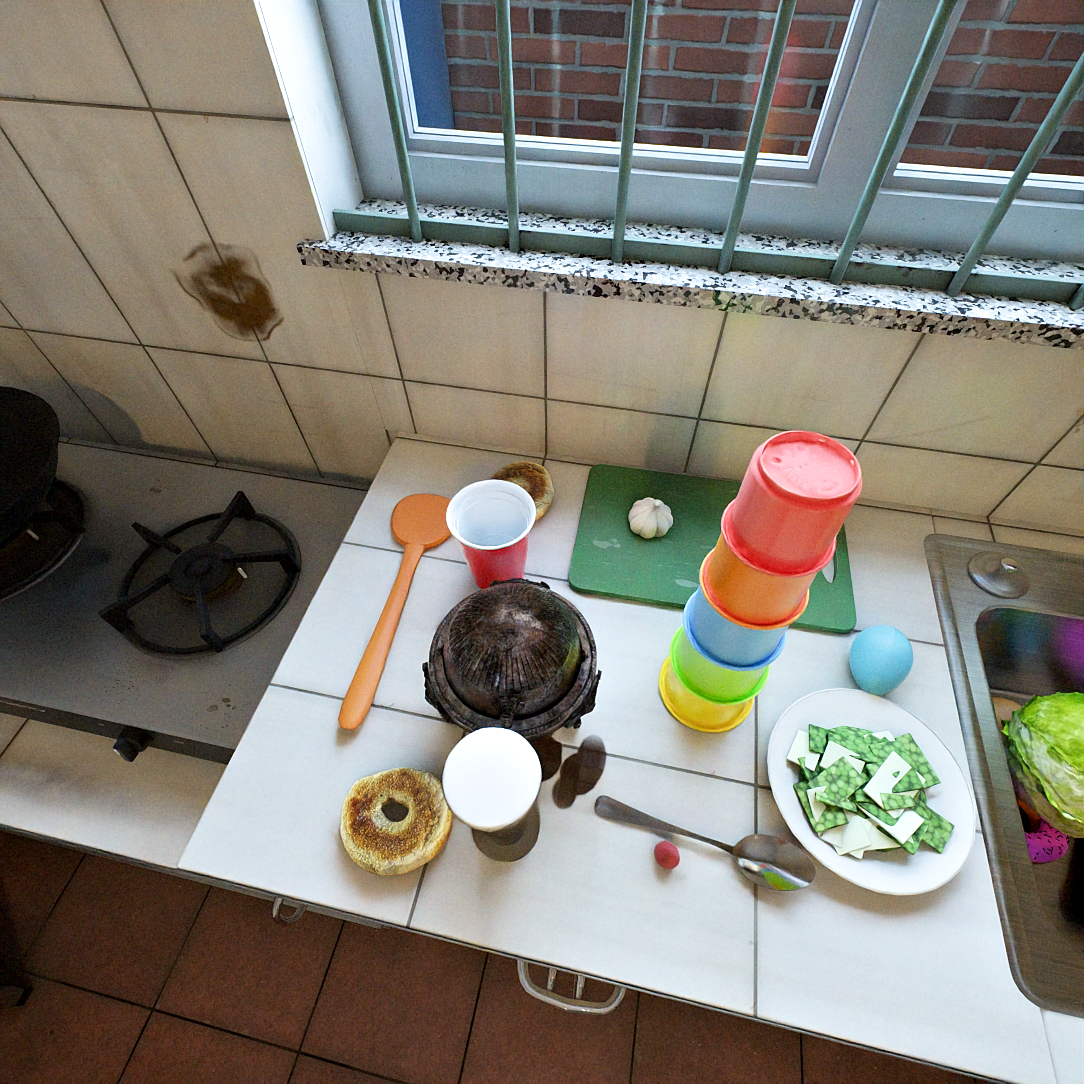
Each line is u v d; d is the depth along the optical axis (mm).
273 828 569
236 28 520
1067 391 626
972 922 520
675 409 752
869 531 774
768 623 460
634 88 508
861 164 595
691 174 641
